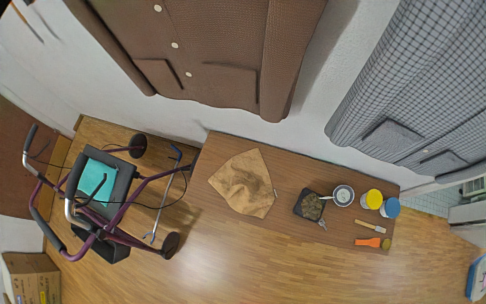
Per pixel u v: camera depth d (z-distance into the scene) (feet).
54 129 3.543
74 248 3.447
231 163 2.392
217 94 1.323
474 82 0.376
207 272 3.393
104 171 1.998
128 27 0.775
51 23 0.780
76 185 1.057
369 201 2.070
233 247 3.537
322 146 2.130
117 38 0.889
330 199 2.304
